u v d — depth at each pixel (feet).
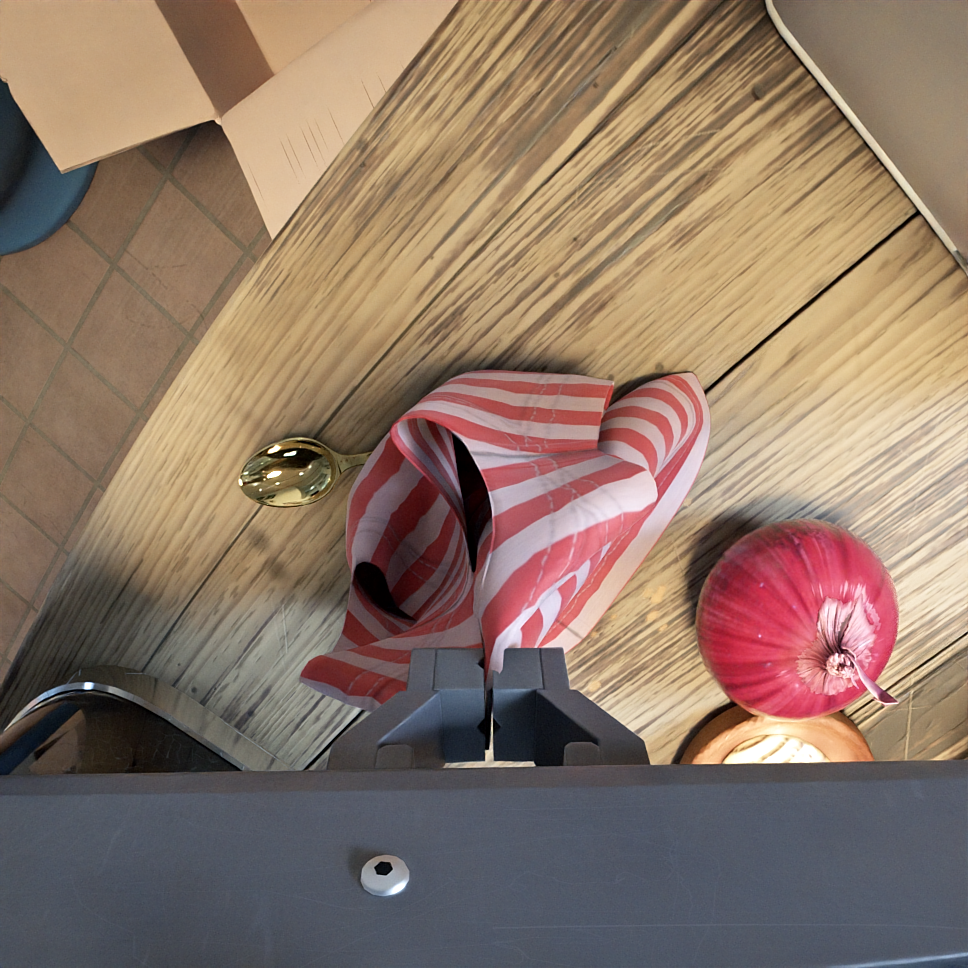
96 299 2.969
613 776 0.342
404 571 0.825
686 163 0.741
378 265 0.816
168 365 3.151
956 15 0.450
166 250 2.859
